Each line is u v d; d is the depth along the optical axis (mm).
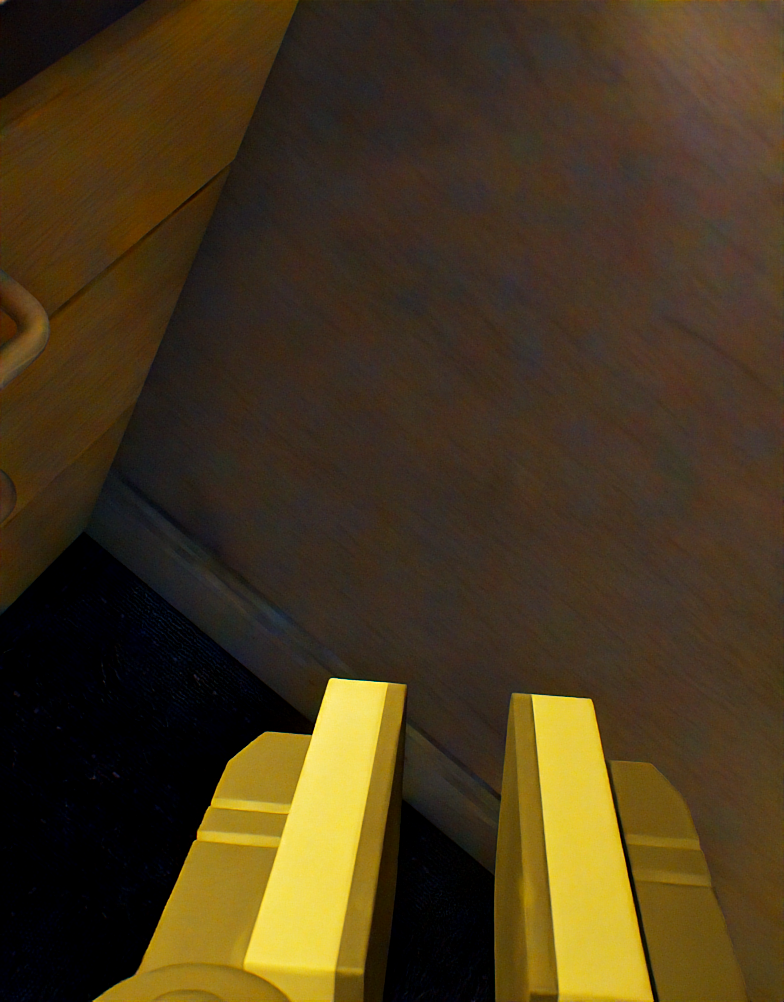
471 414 637
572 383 567
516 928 69
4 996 960
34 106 303
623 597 684
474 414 635
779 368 482
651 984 63
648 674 733
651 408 547
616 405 560
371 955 64
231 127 470
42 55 292
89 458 768
